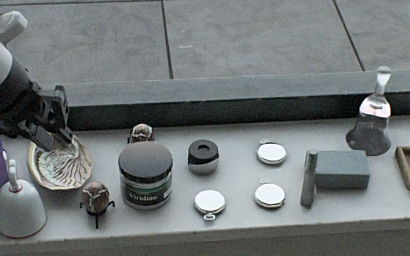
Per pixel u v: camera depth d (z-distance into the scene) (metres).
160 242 1.242
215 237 1.249
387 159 1.371
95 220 1.228
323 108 1.425
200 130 1.412
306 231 1.263
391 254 1.374
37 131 1.034
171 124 1.411
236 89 1.411
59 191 1.289
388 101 1.431
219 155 1.331
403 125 1.440
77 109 1.365
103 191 1.220
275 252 1.335
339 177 1.295
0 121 1.017
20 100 0.960
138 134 1.319
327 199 1.295
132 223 1.243
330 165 1.305
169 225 1.242
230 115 1.412
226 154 1.368
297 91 1.412
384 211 1.279
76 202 1.272
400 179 1.336
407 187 1.316
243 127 1.422
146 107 1.378
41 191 1.288
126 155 1.250
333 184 1.306
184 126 1.420
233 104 1.396
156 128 1.413
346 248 1.349
